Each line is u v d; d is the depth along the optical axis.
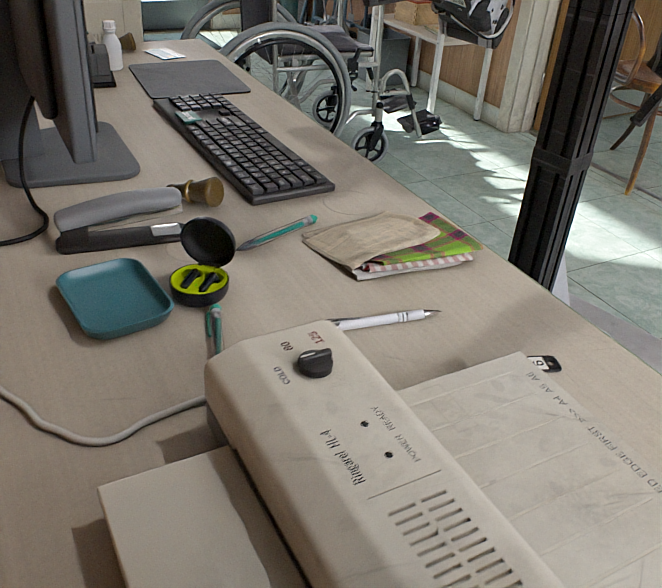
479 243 0.796
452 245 0.792
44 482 0.491
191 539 0.420
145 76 1.312
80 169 0.918
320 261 0.777
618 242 2.506
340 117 2.738
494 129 3.460
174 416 0.556
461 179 2.892
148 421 0.543
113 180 0.917
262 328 0.664
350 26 4.264
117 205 0.745
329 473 0.413
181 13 4.777
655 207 2.793
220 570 0.404
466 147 3.216
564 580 0.413
